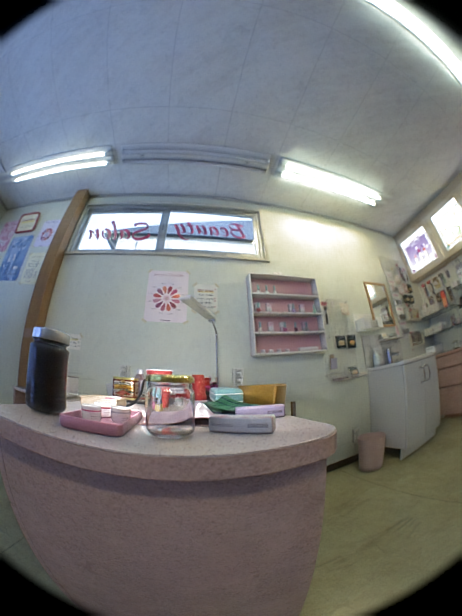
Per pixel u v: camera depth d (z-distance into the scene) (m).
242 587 0.089
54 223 1.524
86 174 1.466
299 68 0.775
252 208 1.975
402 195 1.721
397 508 0.434
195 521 0.148
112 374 1.194
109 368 1.204
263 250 1.812
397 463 0.892
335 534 0.436
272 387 0.756
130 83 0.813
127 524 0.127
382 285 1.945
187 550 0.123
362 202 1.932
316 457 0.182
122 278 1.463
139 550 0.109
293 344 1.503
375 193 1.754
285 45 0.617
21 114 0.631
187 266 1.602
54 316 1.235
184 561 0.112
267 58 0.730
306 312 1.539
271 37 0.570
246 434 0.250
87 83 0.694
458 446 0.625
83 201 1.595
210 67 0.800
